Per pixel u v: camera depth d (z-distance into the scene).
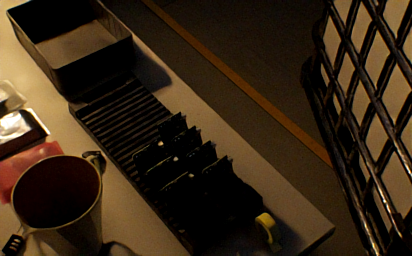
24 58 1.253
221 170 0.936
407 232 1.513
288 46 2.579
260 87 2.384
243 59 2.519
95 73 1.174
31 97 1.163
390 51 1.431
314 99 2.172
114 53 1.152
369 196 1.858
